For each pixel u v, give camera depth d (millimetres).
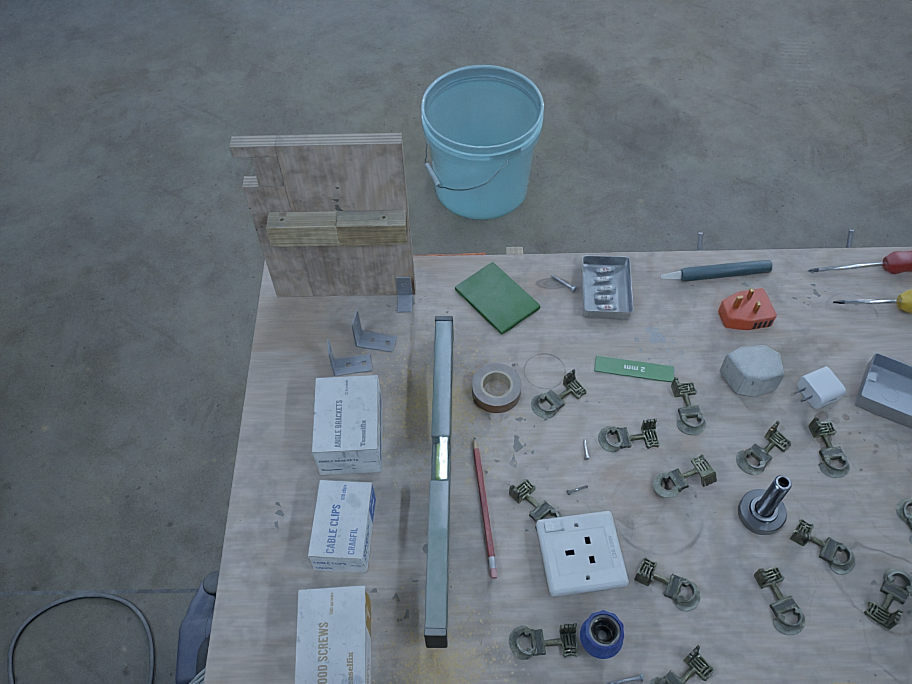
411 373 1096
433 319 1142
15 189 2397
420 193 2361
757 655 895
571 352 1109
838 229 2262
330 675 839
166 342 2099
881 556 952
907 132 2460
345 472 1015
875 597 927
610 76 2618
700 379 1083
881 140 2444
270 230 1016
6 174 2430
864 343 1109
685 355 1103
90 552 1805
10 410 2000
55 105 2589
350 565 933
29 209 2354
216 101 2586
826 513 981
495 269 1177
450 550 964
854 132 2464
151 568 1783
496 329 1127
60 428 1971
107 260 2248
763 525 960
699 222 2284
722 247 2235
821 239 2244
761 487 1000
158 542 1814
